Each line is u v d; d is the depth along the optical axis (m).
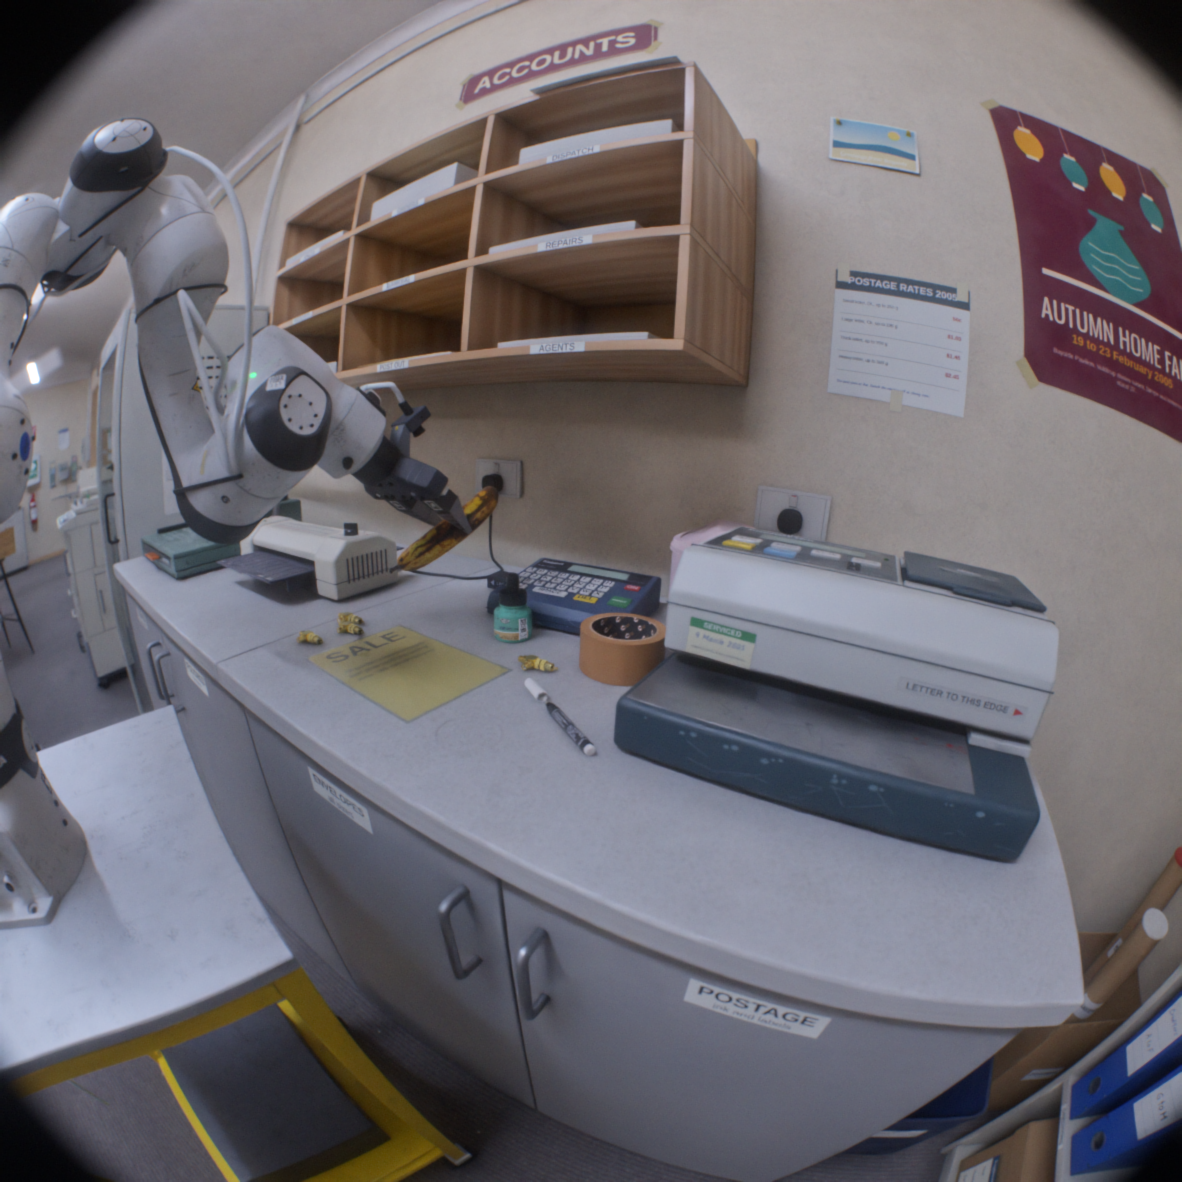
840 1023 0.260
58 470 4.019
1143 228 0.276
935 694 0.366
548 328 0.736
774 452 0.747
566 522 0.954
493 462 0.984
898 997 0.207
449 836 0.343
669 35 0.538
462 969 0.411
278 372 0.362
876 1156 0.467
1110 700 0.559
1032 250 0.444
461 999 0.517
